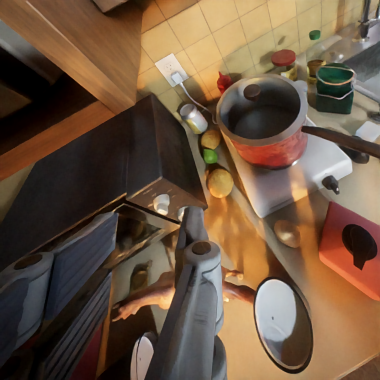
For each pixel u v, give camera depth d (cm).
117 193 31.5
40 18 9.3
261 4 56.7
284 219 37.9
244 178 41.5
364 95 50.2
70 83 19.0
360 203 35.0
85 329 8.2
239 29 58.9
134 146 38.7
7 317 5.5
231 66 65.9
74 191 36.2
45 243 30.2
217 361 5.9
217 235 40.6
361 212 34.0
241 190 45.4
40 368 6.2
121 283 41.4
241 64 67.0
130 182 32.1
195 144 61.9
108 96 12.9
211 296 5.8
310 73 56.7
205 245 7.3
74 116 12.8
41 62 16.1
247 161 42.4
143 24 48.7
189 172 44.0
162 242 44.1
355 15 72.4
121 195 30.9
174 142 46.1
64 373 7.0
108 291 10.0
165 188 32.2
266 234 37.3
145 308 36.6
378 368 64.1
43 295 6.7
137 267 42.4
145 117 44.9
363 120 45.6
